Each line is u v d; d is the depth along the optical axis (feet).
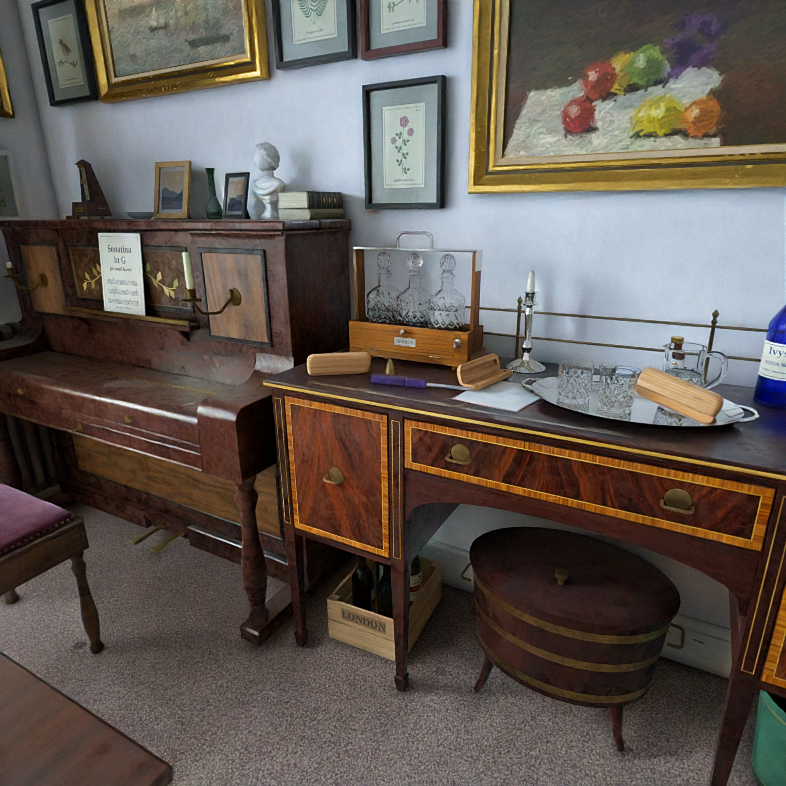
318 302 5.756
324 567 6.604
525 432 3.824
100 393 5.898
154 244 6.037
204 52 6.350
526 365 5.032
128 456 7.599
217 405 5.060
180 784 4.479
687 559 3.601
